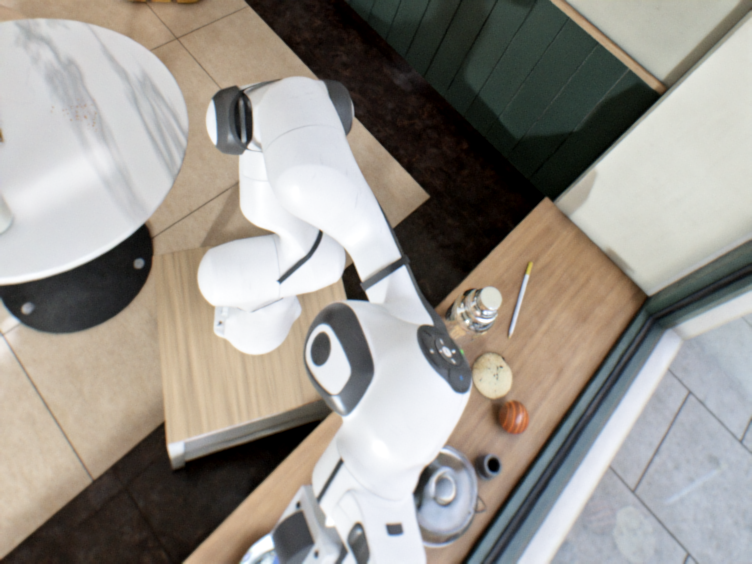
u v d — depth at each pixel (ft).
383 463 1.835
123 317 5.665
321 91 2.753
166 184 4.084
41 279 5.575
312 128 2.536
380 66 8.262
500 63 6.889
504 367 4.393
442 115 8.049
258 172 3.276
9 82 4.215
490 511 3.879
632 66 5.689
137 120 4.300
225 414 4.064
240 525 3.509
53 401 5.155
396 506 1.871
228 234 6.377
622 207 4.865
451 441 4.058
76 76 4.376
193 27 7.822
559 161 6.940
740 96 3.774
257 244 3.526
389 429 1.825
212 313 4.409
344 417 1.944
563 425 4.229
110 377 5.363
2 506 4.687
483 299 3.895
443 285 6.671
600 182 4.908
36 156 3.965
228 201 6.587
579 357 4.631
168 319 4.310
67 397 5.197
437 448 1.864
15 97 4.163
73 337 5.466
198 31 7.806
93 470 4.958
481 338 4.518
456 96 7.689
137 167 4.100
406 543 1.815
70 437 5.043
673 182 4.414
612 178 4.800
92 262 5.742
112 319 5.632
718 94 3.868
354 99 7.826
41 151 3.993
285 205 2.522
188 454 4.827
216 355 4.256
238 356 4.289
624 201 4.822
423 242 6.908
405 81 8.223
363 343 1.982
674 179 4.396
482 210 7.358
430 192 7.315
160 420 5.275
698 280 4.408
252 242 3.540
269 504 3.601
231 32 7.935
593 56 5.964
